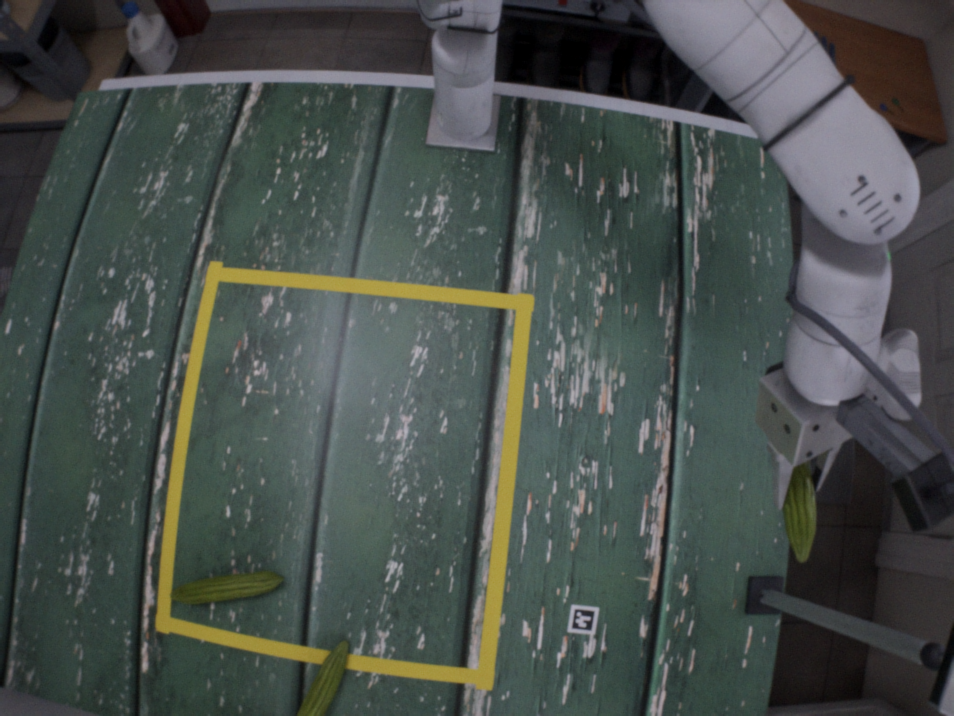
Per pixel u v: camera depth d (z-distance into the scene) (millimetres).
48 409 816
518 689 759
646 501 816
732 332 870
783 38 252
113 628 752
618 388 848
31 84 1705
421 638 771
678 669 767
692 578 795
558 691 759
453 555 795
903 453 336
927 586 1289
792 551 1535
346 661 745
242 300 860
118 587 766
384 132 923
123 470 803
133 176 901
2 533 771
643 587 792
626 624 781
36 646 737
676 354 861
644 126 939
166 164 906
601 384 849
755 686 762
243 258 874
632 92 1639
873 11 1361
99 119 927
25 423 810
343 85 942
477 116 848
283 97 935
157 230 881
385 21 1858
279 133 920
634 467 826
